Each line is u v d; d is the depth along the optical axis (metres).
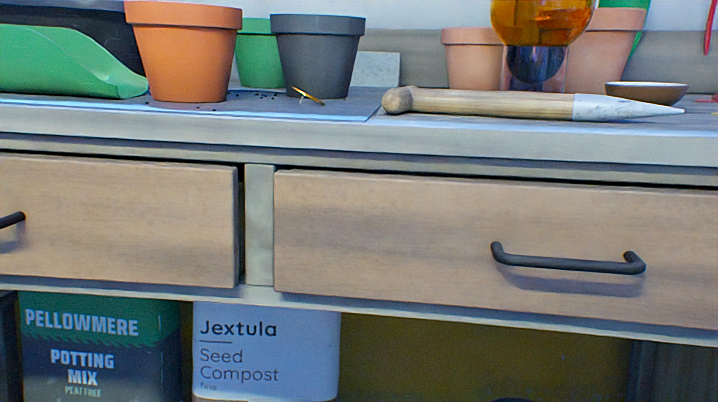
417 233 0.571
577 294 0.565
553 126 0.576
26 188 0.610
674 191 0.543
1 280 0.661
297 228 0.585
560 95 0.617
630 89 0.720
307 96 0.717
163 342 1.059
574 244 0.555
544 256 0.561
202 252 0.603
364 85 1.080
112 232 0.610
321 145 0.572
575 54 0.879
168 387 1.090
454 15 1.101
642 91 0.714
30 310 1.057
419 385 1.275
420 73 1.099
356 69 1.075
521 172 0.567
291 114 0.601
